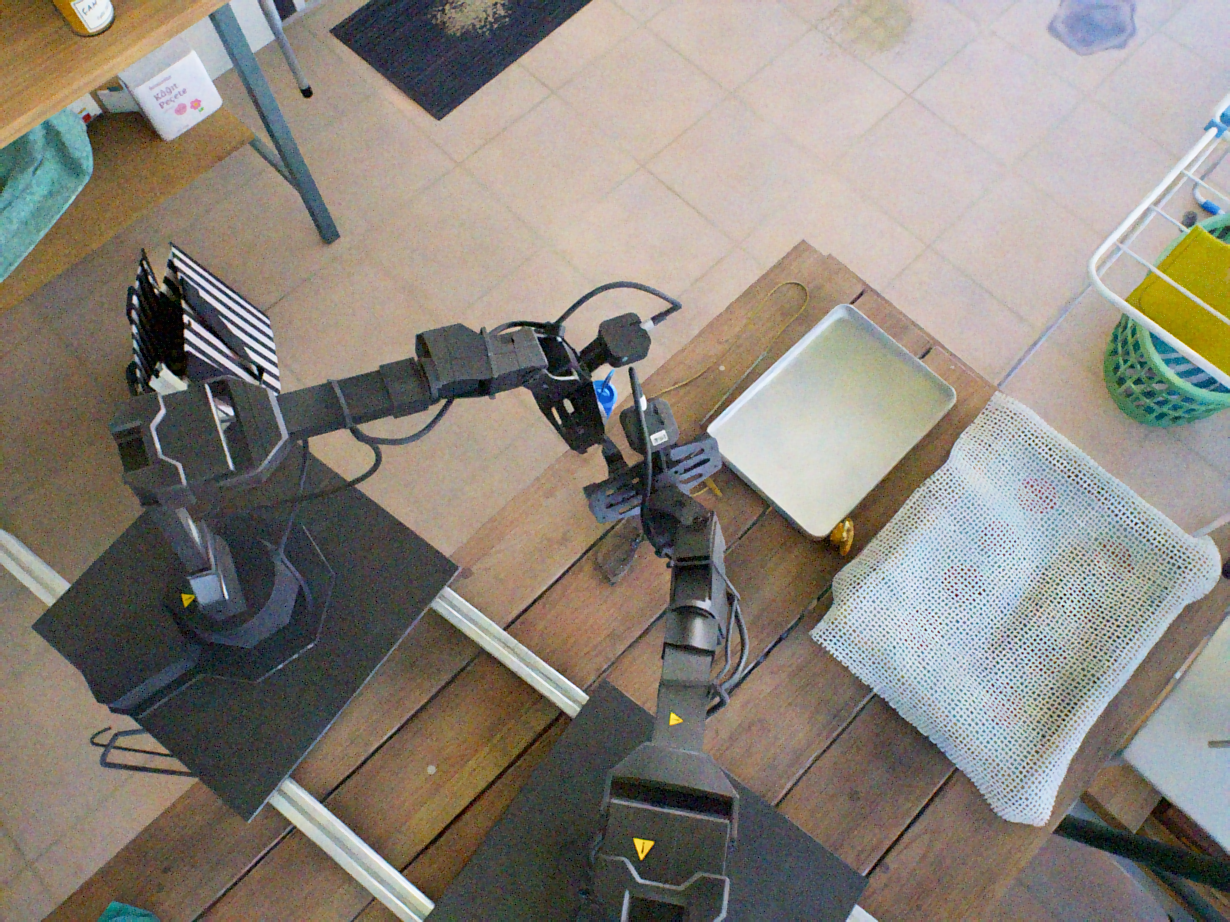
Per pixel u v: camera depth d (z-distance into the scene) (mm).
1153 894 1591
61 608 1185
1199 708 1326
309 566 1196
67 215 1978
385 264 2286
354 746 1160
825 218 2339
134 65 1928
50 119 1939
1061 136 2433
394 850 1117
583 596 1229
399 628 1177
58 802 1838
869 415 1321
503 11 2576
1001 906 1776
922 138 2429
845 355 1356
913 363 1338
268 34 2521
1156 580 1195
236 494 1240
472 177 2380
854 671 1171
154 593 1192
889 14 2582
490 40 2538
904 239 2317
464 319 2231
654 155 2407
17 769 1860
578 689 1157
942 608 1214
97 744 1142
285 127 1943
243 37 1723
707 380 1344
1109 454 2111
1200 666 1347
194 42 2377
